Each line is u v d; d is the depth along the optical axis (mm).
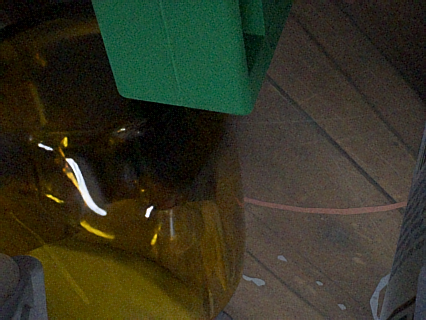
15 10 297
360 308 378
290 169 319
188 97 222
